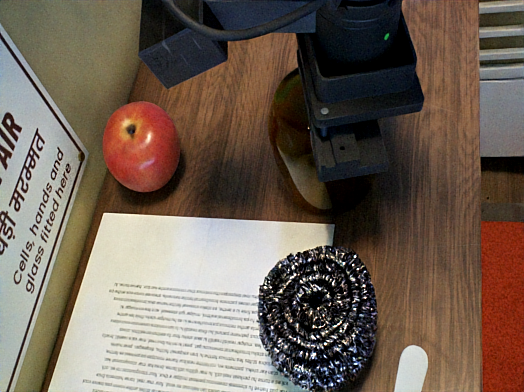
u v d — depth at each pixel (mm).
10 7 475
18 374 483
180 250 536
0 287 463
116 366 501
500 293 1311
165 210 561
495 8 1080
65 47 540
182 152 587
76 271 557
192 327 499
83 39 566
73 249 553
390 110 403
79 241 562
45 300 516
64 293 541
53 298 526
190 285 518
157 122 533
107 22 604
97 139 588
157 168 532
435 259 474
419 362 387
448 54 560
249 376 468
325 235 507
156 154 527
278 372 464
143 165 526
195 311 505
